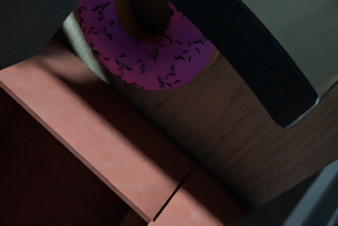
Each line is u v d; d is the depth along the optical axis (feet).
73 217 1.610
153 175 1.242
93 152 1.200
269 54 0.760
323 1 0.914
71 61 1.401
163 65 1.177
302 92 0.755
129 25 1.243
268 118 1.231
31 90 1.247
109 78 1.417
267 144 1.255
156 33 1.299
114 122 1.310
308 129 1.192
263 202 1.314
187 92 1.313
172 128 1.372
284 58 0.751
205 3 0.781
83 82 1.363
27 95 1.228
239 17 0.763
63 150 1.534
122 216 1.509
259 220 0.224
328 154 1.189
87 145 1.207
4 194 1.735
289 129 1.214
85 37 1.276
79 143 1.199
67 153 1.530
